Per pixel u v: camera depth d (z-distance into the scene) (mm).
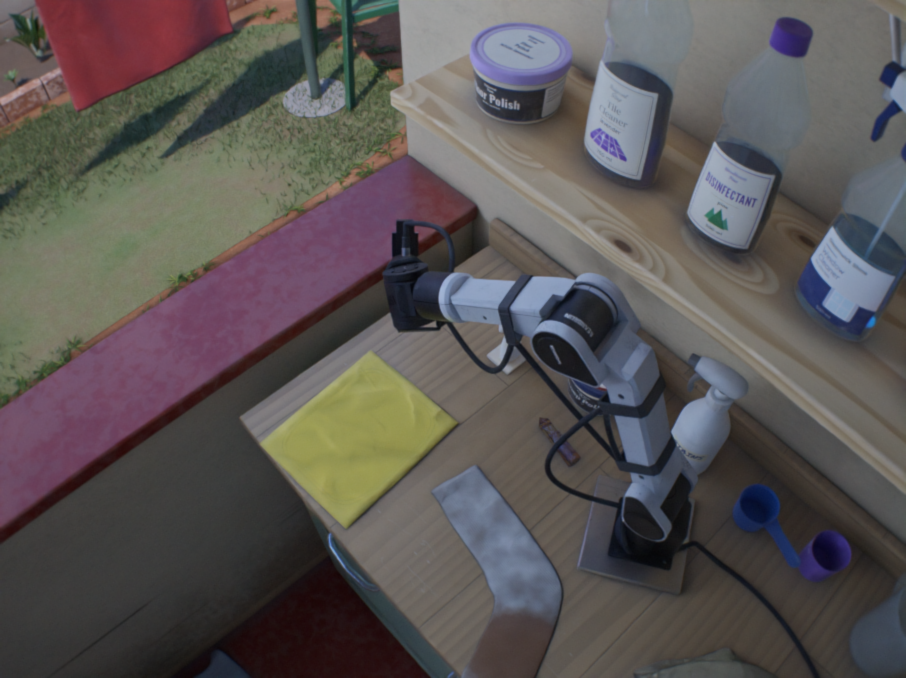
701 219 697
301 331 1148
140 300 2367
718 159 641
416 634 1334
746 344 639
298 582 1816
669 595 924
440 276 825
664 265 695
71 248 2516
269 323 1124
